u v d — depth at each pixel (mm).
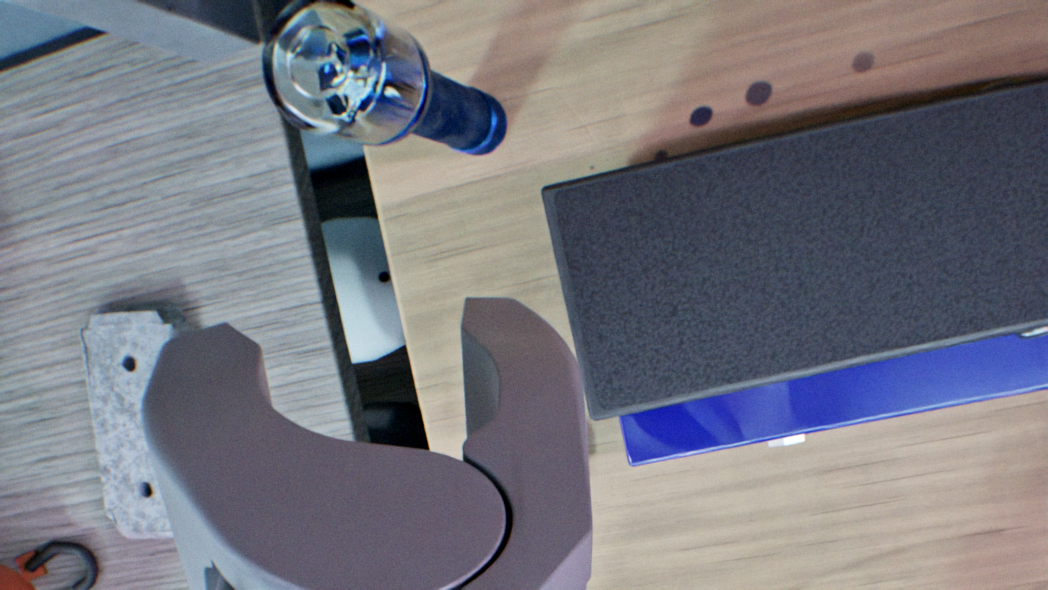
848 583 515
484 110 465
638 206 372
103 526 729
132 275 677
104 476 704
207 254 663
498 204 502
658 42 470
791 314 378
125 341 676
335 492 196
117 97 649
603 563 537
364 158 1234
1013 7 437
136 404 686
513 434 211
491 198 502
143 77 643
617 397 387
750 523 517
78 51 647
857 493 503
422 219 512
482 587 180
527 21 479
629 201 372
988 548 497
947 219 369
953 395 435
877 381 439
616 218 373
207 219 658
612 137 484
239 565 184
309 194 654
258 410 213
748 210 371
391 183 510
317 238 658
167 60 637
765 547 518
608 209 373
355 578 180
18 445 727
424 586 180
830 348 380
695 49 468
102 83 649
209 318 674
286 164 639
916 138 363
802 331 379
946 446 489
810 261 374
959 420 485
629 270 377
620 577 537
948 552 501
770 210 371
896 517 502
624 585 538
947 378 433
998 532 494
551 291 508
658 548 529
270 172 642
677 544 527
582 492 200
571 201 372
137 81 644
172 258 669
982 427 484
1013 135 362
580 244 376
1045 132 361
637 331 382
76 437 716
